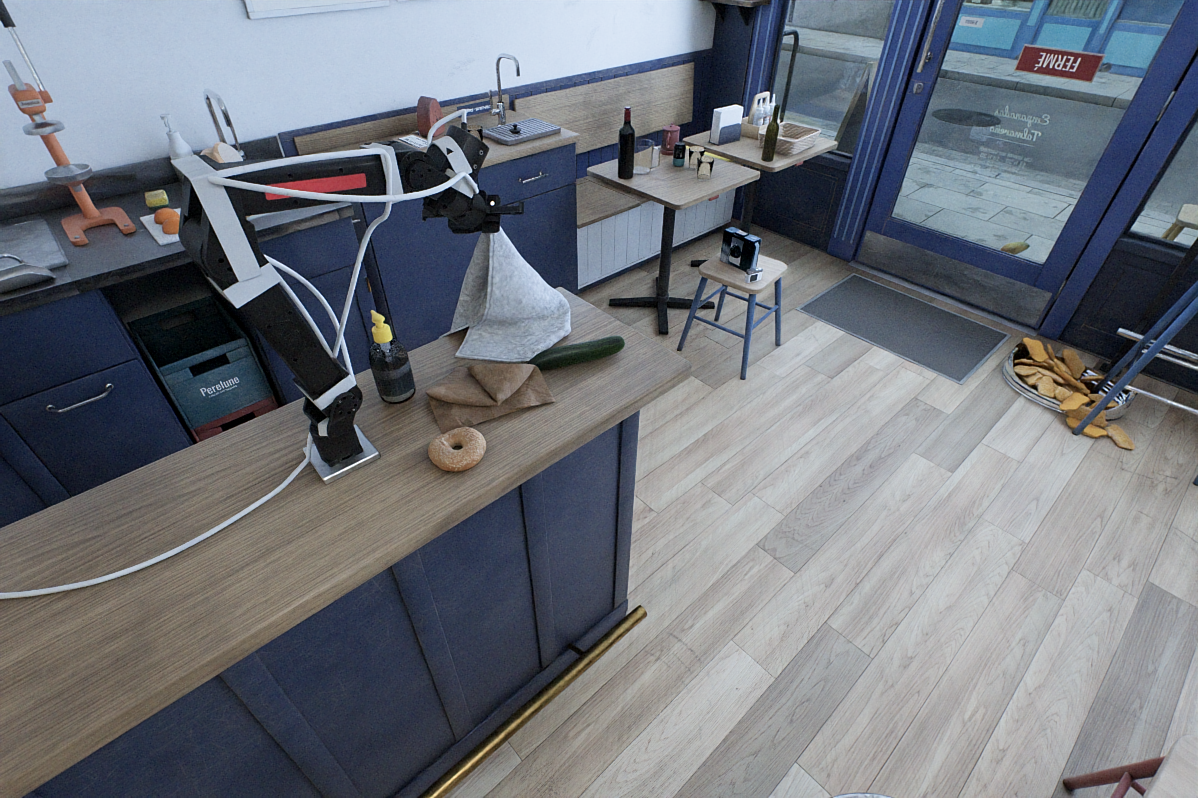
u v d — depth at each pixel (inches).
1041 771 60.63
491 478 35.75
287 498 34.49
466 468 35.93
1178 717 64.70
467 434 37.15
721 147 121.63
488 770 60.53
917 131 123.38
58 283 63.86
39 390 67.72
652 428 99.84
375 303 100.90
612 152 142.15
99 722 25.11
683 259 146.93
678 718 64.44
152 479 35.57
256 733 38.19
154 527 32.85
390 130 103.69
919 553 80.90
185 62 81.36
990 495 88.86
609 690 66.70
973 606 74.84
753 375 111.10
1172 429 100.18
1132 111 98.12
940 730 63.60
